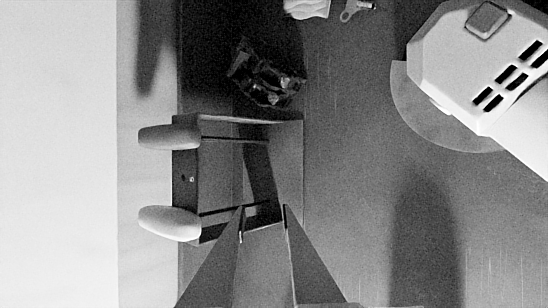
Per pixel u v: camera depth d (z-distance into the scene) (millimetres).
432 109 266
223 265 159
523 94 167
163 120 408
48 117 282
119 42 364
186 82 414
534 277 235
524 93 167
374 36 320
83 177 304
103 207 318
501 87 169
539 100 161
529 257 237
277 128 407
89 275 309
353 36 336
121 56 366
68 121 294
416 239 294
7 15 260
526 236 238
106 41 319
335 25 351
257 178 433
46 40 280
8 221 261
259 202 400
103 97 317
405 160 300
